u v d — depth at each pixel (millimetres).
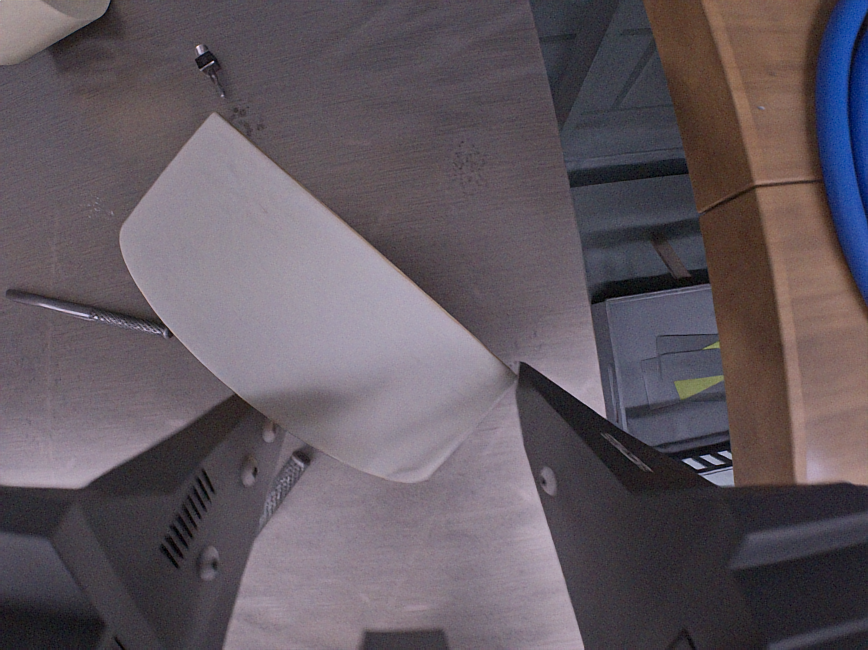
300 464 192
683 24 162
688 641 57
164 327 199
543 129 197
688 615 58
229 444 87
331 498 200
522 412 122
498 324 197
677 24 167
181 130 206
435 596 197
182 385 204
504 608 195
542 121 197
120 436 206
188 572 73
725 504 53
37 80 212
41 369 209
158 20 208
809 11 143
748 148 144
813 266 142
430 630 55
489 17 199
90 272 208
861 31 141
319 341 89
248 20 205
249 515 97
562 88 457
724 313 179
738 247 161
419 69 201
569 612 194
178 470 74
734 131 148
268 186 87
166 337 199
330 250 87
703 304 838
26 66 213
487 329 197
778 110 143
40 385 209
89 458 207
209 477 80
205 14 207
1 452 210
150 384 205
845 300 141
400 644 50
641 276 851
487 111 199
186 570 72
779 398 147
